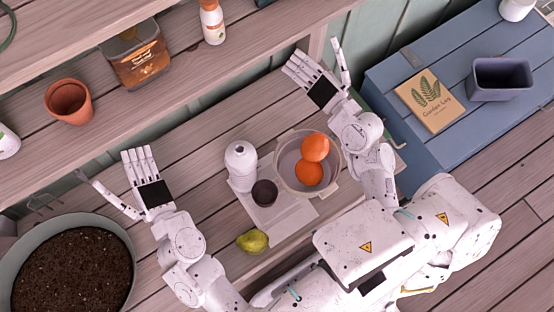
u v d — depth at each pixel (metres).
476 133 1.838
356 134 1.157
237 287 1.887
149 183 1.130
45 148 0.924
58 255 1.284
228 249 1.365
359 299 0.799
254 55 0.999
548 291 2.175
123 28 0.693
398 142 2.032
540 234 2.262
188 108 1.476
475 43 1.974
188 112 1.520
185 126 1.491
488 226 0.856
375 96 1.989
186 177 1.435
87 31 0.669
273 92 1.535
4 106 0.952
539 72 1.932
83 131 0.936
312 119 1.504
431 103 1.863
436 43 1.972
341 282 0.756
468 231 0.855
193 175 1.438
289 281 1.959
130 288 1.262
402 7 1.830
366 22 1.750
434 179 0.922
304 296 0.795
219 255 1.359
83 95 0.928
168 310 1.307
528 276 2.196
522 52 1.962
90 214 1.266
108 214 1.395
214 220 1.392
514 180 2.350
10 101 0.956
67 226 1.303
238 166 1.214
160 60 0.934
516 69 1.833
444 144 1.821
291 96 1.531
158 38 0.880
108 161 1.452
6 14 0.683
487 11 2.028
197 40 1.009
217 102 1.580
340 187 1.431
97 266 1.279
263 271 1.909
